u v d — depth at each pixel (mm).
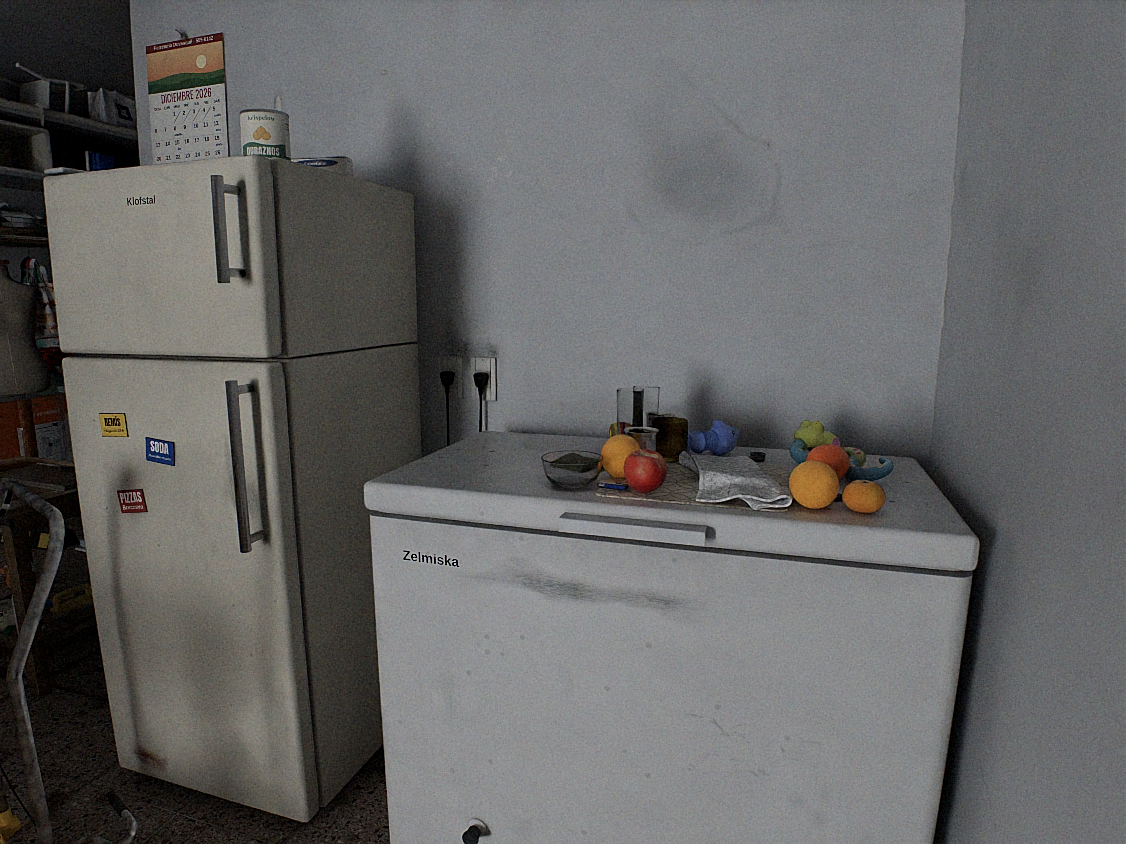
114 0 3950
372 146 1899
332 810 1640
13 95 4195
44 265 4489
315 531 1518
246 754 1553
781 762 1160
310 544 1504
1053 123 917
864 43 1500
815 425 1465
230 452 1410
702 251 1686
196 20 2000
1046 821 798
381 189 1683
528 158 1774
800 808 1164
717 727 1184
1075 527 792
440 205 1869
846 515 1112
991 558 1100
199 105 2040
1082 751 725
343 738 1659
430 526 1286
